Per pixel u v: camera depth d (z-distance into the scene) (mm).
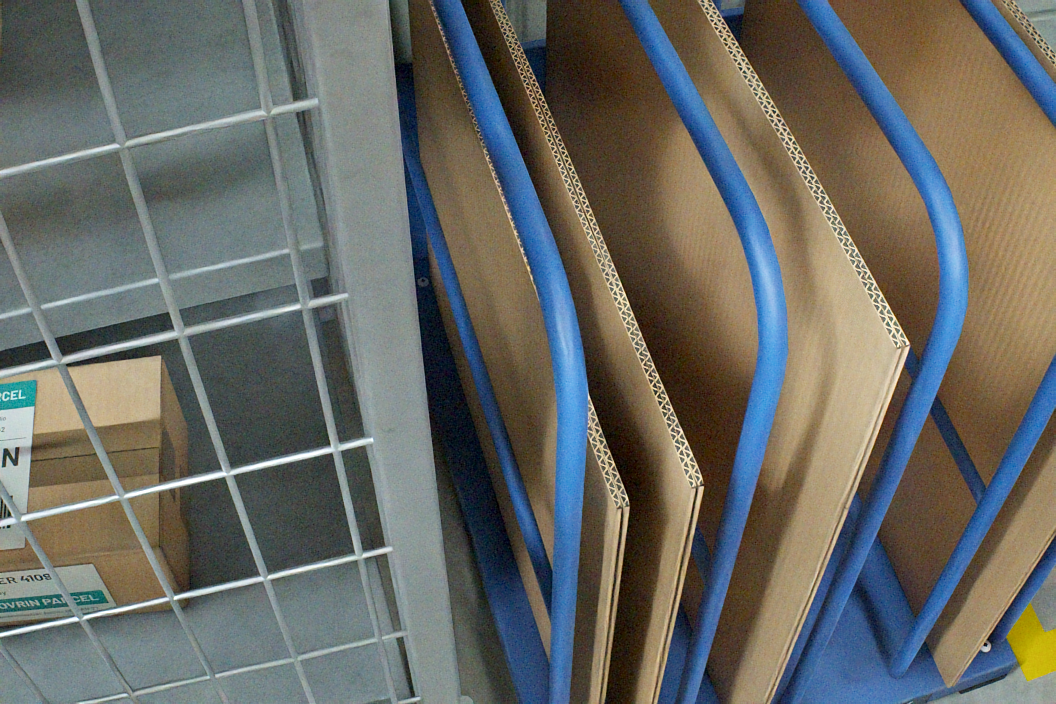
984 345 923
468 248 1046
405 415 564
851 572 883
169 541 919
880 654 1123
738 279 825
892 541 1165
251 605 971
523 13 1229
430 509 629
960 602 1045
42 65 624
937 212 652
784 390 786
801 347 745
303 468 1046
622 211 1070
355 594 979
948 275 655
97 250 547
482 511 1209
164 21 643
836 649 1126
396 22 1194
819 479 758
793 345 756
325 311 1397
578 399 625
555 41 1163
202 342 1123
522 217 634
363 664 944
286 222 465
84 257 545
